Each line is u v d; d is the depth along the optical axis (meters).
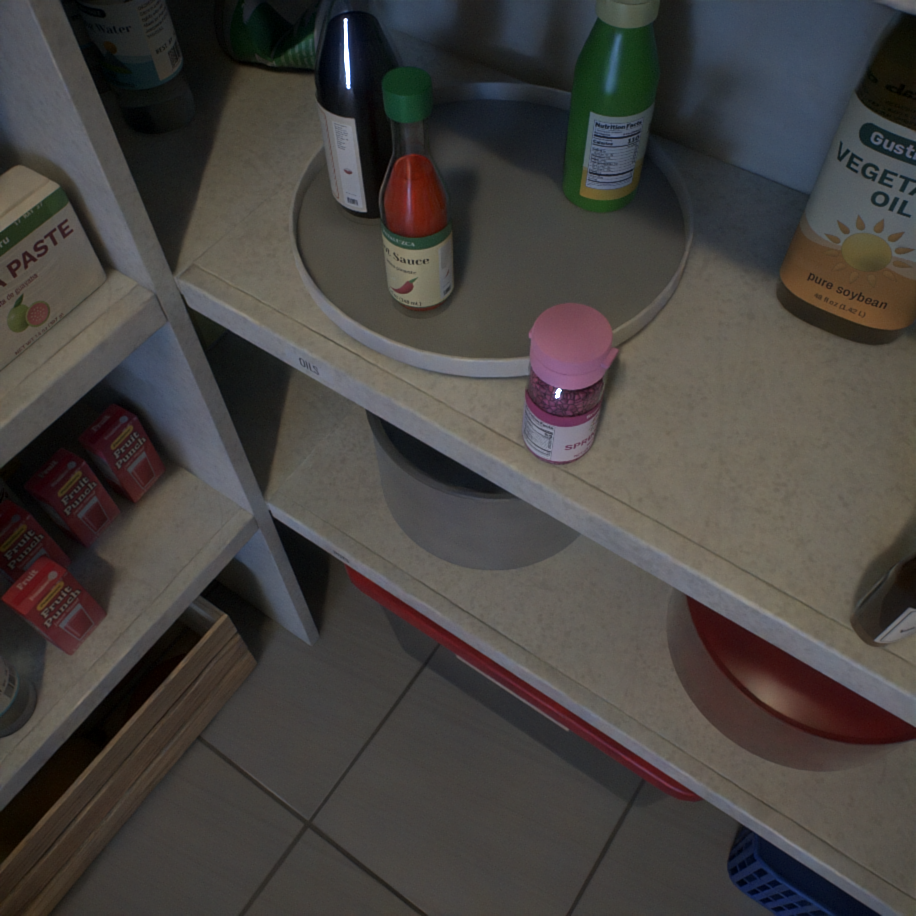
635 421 0.580
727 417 0.581
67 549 0.914
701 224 0.679
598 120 0.598
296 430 0.992
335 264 0.640
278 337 0.625
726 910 1.084
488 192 0.680
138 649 0.869
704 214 0.685
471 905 1.090
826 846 0.753
